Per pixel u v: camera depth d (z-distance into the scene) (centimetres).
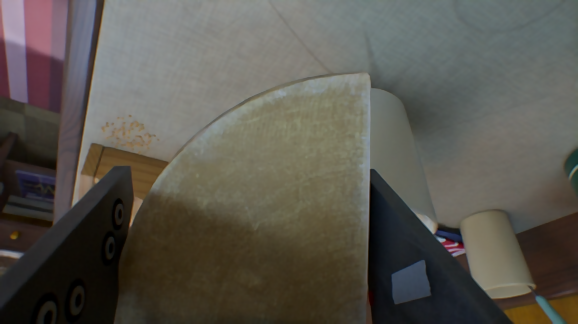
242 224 9.2
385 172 20.9
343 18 20.7
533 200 39.7
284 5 20.0
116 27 21.0
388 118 23.4
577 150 31.2
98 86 24.9
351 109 8.9
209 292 9.3
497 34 21.6
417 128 29.1
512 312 47.3
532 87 25.3
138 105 26.5
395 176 20.8
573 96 26.1
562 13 20.5
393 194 9.3
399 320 8.0
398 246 8.1
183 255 9.3
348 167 9.0
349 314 9.3
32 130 169.0
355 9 20.2
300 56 22.9
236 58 23.0
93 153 29.6
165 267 9.3
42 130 169.0
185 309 9.3
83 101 26.1
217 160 9.1
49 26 122.0
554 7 20.2
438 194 38.3
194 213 9.2
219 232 9.2
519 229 46.5
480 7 20.1
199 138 9.1
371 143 22.1
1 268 159.4
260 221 9.1
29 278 5.5
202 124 28.4
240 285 9.3
